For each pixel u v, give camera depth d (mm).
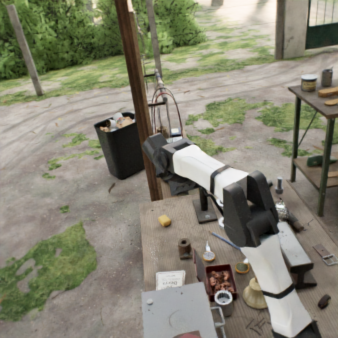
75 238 2576
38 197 3118
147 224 1306
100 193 3056
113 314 1972
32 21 6681
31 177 3448
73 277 2248
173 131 2439
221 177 688
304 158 2731
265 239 683
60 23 7108
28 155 3888
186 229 1256
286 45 5878
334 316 900
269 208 681
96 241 2520
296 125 2608
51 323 1969
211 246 1168
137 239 2487
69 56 7290
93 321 1948
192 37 8068
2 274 2345
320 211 2449
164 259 1142
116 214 2768
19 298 2139
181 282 1031
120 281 2173
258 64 5898
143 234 1260
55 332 1916
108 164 3225
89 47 7599
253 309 945
